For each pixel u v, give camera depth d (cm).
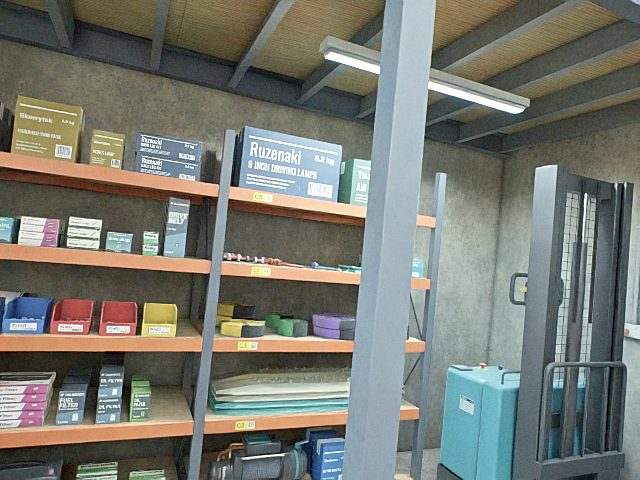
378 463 109.6
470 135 343.6
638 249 267.3
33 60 241.1
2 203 235.3
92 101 252.4
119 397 204.1
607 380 229.1
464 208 359.9
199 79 275.0
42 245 192.8
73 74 248.7
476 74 262.1
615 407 235.8
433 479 296.5
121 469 244.0
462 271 358.9
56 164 191.3
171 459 260.6
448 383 258.9
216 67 279.2
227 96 283.2
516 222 357.5
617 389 236.5
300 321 250.7
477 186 365.4
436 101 310.9
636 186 274.5
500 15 198.6
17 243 201.9
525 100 244.9
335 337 247.8
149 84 264.6
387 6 120.8
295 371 264.9
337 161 249.8
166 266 209.1
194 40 253.5
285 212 291.9
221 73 280.4
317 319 251.6
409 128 113.6
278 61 270.6
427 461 323.0
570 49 216.4
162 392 251.0
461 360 358.3
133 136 261.0
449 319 353.5
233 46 256.3
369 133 324.7
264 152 233.4
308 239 305.2
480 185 366.7
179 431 211.3
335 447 247.2
